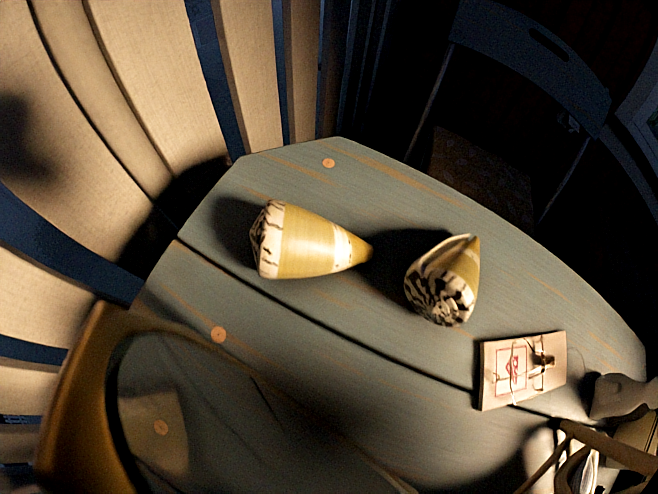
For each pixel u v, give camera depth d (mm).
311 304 138
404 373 124
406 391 120
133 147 218
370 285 144
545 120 612
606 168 498
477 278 114
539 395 112
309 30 339
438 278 108
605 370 109
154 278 139
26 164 91
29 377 118
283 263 118
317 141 189
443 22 566
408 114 1010
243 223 157
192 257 146
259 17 234
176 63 187
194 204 357
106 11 81
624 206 513
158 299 134
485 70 618
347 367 125
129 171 231
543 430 99
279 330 132
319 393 119
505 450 97
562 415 101
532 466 86
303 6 281
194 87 230
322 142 188
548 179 773
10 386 82
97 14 75
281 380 121
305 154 182
